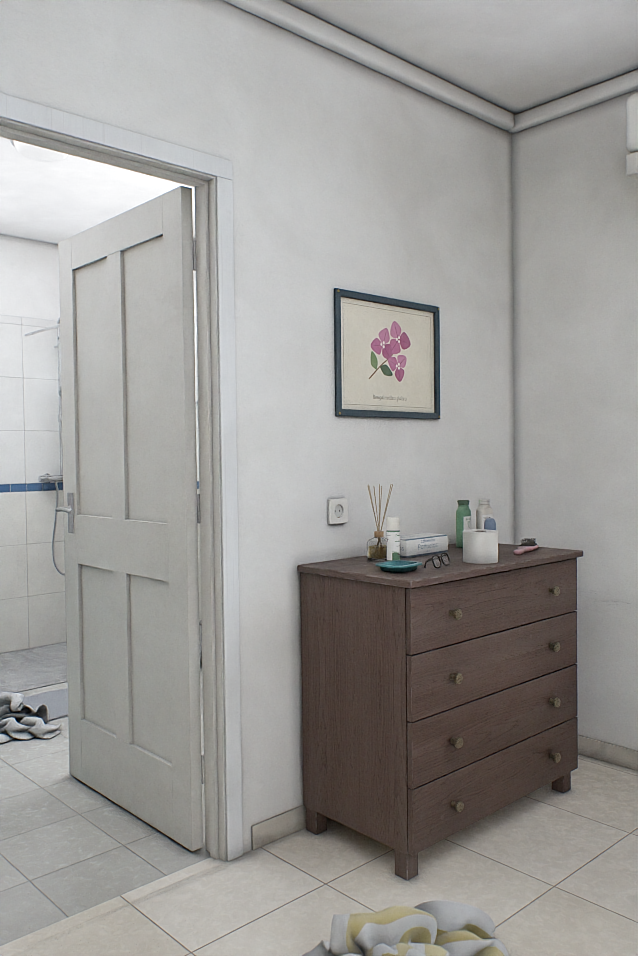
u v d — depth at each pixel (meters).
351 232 2.716
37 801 2.817
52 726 3.584
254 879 2.280
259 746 2.469
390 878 2.276
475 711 2.425
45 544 5.156
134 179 4.003
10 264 4.990
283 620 2.529
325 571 2.444
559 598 2.745
